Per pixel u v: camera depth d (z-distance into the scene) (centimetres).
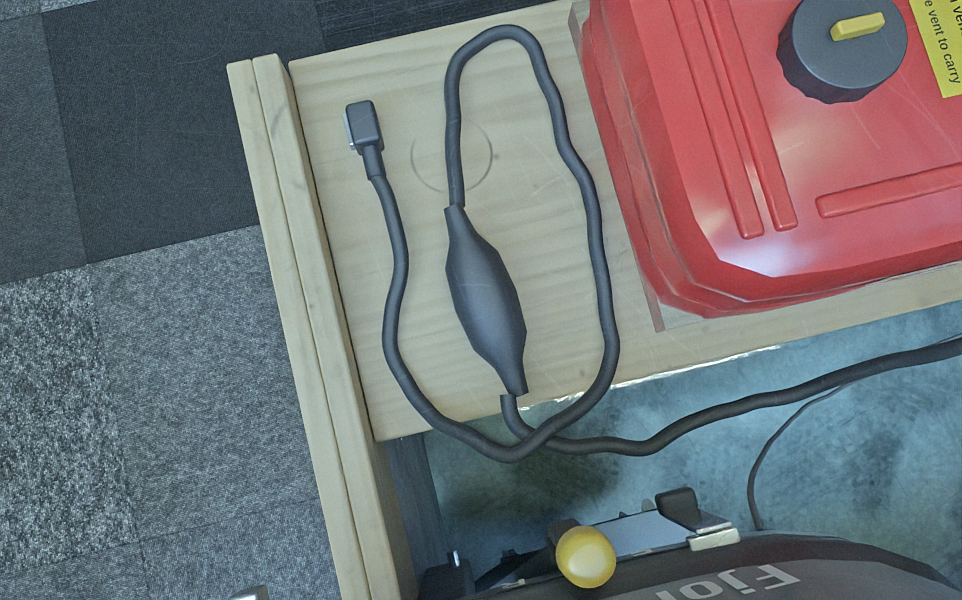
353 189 64.2
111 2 154.2
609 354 60.9
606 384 60.0
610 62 55.4
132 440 142.2
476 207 64.0
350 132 62.5
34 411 142.9
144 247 147.3
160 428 142.5
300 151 61.1
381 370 62.1
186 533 139.9
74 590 138.5
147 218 148.1
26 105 151.2
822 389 60.4
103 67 152.3
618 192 60.4
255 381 143.8
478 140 64.8
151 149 150.0
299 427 142.6
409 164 64.5
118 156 149.8
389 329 61.1
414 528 76.1
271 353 144.5
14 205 148.4
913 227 47.3
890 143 47.6
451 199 61.1
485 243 59.9
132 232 147.7
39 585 138.6
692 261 49.4
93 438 142.3
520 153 64.7
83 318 145.4
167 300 145.9
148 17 153.8
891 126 47.8
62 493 140.9
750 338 62.6
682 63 48.6
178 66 152.4
